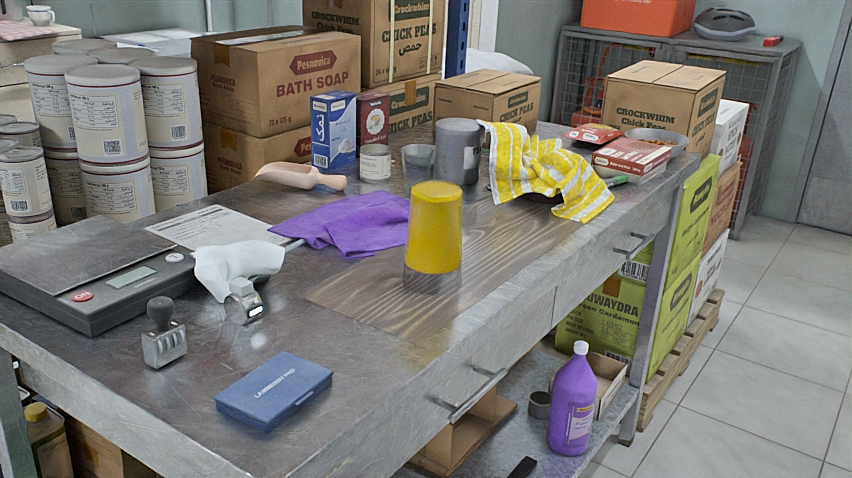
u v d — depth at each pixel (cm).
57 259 100.4
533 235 125.7
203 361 87.5
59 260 100.1
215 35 160.5
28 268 97.7
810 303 289.7
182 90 145.0
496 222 130.2
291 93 156.6
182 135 148.0
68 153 144.6
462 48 202.9
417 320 98.1
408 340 93.5
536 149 147.3
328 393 82.8
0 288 99.9
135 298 94.8
